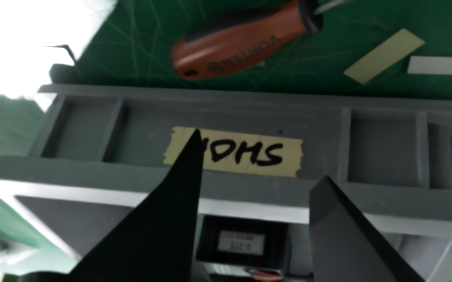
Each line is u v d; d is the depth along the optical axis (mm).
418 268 302
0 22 267
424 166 231
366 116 256
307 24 200
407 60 237
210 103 272
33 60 289
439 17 213
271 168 250
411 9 212
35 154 270
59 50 275
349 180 240
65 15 253
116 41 263
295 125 262
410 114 249
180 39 253
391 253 143
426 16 213
